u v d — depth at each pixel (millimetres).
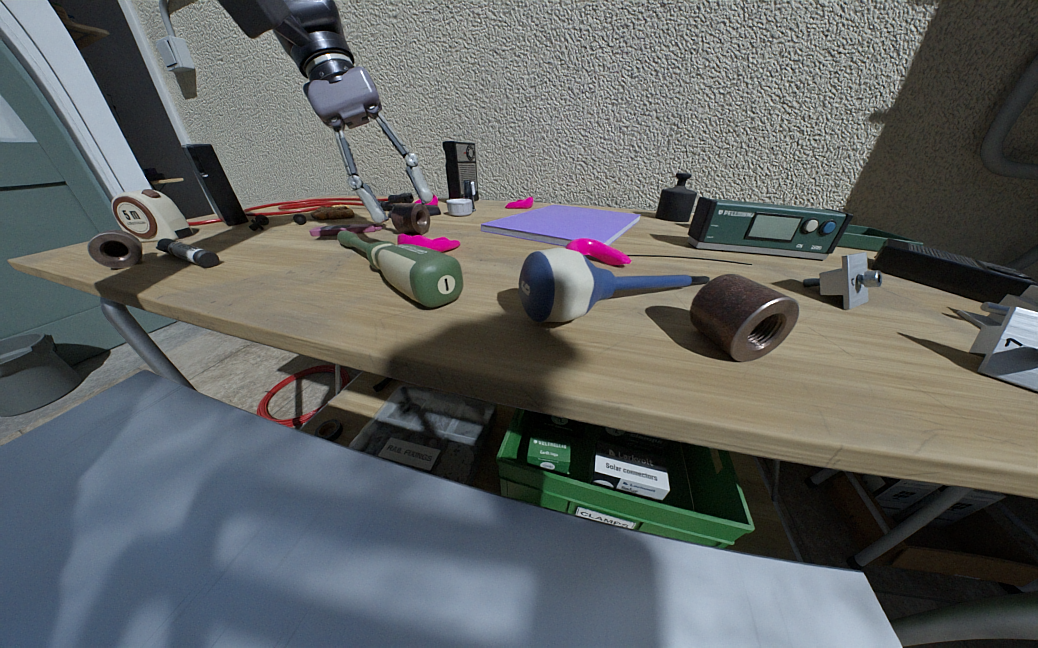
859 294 181
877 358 130
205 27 585
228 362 1157
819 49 374
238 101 678
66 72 897
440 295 159
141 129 1638
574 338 144
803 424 96
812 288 212
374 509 138
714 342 134
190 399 194
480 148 601
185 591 99
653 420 105
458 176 517
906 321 166
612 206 597
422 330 148
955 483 83
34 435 152
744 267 252
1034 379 103
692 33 412
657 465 486
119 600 92
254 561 113
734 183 511
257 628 93
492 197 655
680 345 140
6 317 873
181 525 122
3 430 754
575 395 110
